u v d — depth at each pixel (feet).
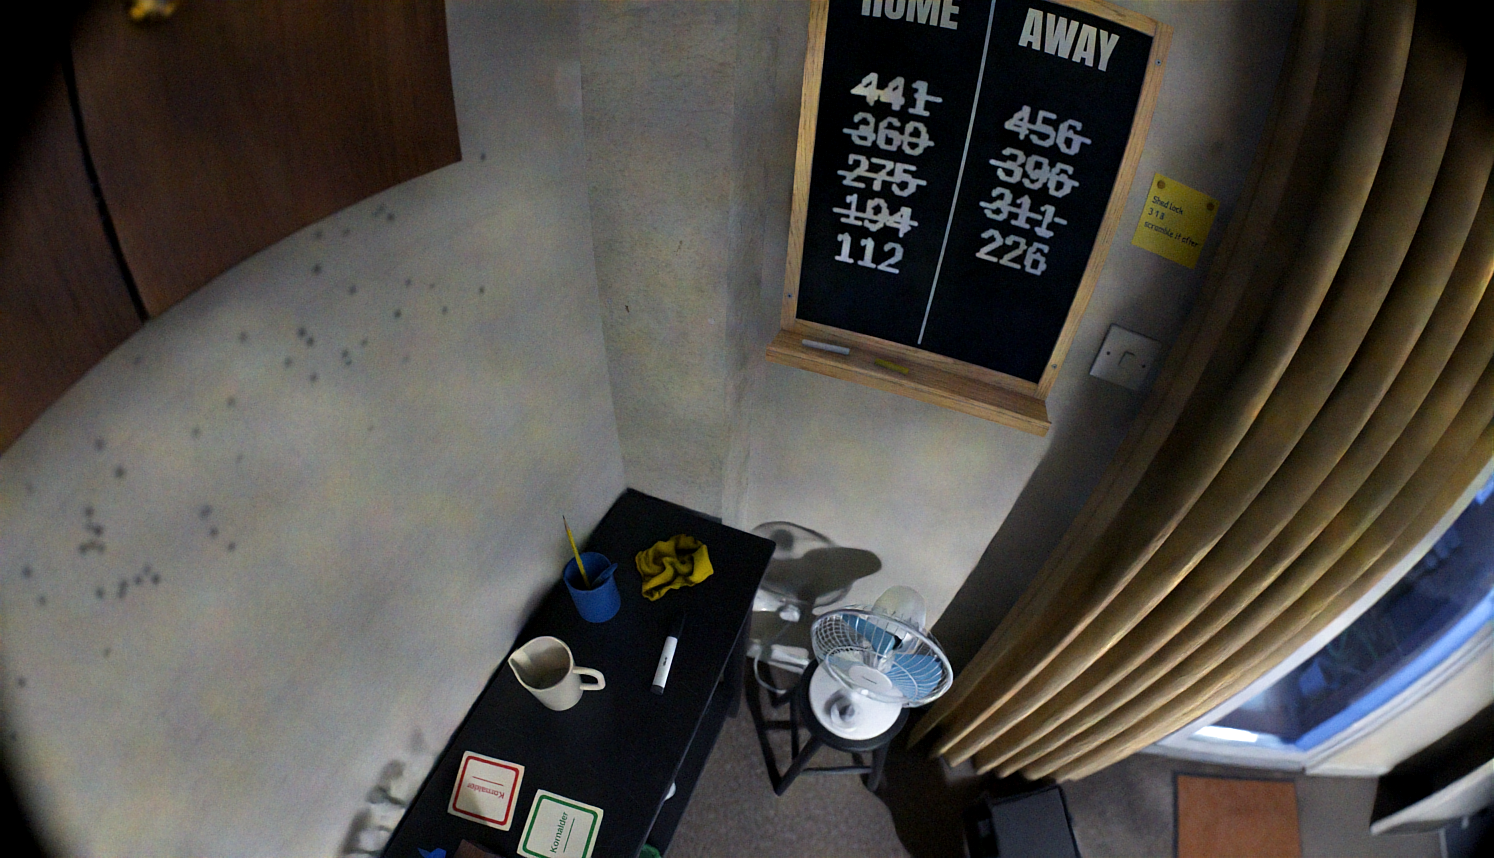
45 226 0.205
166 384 0.626
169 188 0.408
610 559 2.713
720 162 1.685
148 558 0.622
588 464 2.641
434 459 1.572
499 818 1.662
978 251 1.957
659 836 3.229
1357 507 1.366
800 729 4.562
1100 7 1.122
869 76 1.635
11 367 0.203
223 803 0.765
